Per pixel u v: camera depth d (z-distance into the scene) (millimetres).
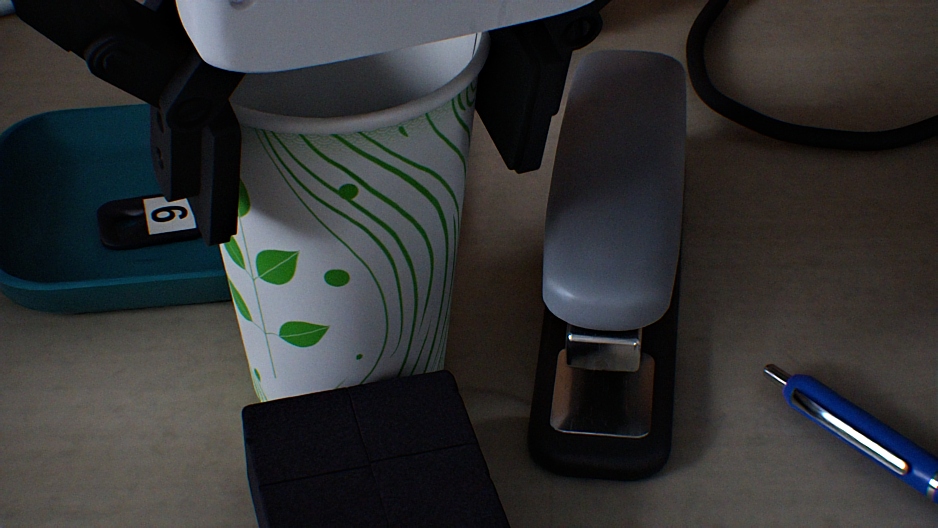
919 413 530
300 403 499
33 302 556
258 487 476
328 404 498
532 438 513
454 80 459
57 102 651
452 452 484
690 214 600
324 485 476
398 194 469
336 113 530
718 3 687
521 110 468
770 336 555
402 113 450
